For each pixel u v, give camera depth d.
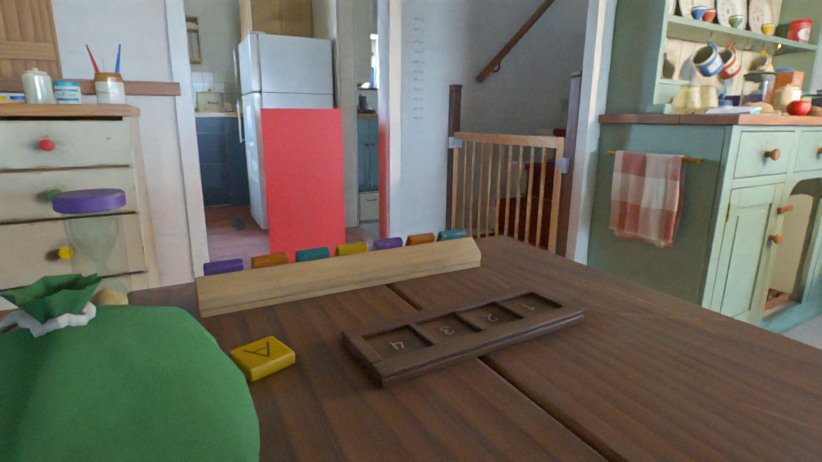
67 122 1.291
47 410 0.092
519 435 0.164
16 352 0.102
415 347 0.218
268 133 1.862
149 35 1.701
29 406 0.092
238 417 0.121
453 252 0.341
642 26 1.479
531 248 0.403
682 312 0.270
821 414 0.175
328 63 3.202
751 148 1.321
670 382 0.197
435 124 2.395
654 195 1.415
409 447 0.158
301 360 0.214
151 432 0.102
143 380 0.106
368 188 3.637
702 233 1.356
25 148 1.257
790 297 1.823
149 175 1.800
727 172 1.284
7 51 1.484
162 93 1.720
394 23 2.150
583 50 2.800
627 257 1.600
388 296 0.292
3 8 1.463
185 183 1.858
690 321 0.257
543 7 2.488
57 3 1.550
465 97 2.451
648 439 0.162
